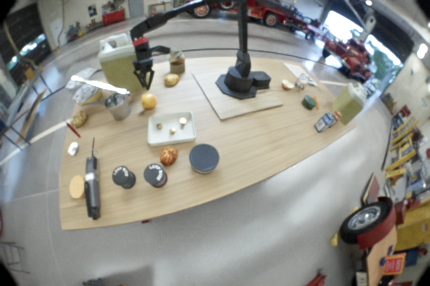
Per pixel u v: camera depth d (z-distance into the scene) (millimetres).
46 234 520
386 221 463
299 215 1165
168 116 492
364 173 1569
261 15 5332
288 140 528
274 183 1326
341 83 3528
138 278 684
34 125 1123
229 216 1116
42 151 991
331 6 6155
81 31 4082
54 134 1172
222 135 496
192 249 927
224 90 598
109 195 330
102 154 390
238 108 562
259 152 480
